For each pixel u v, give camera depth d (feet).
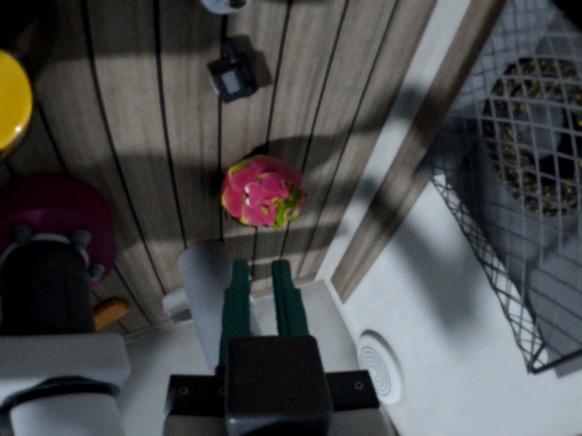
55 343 0.658
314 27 0.756
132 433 1.883
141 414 1.956
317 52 0.845
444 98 1.021
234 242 1.623
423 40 0.915
